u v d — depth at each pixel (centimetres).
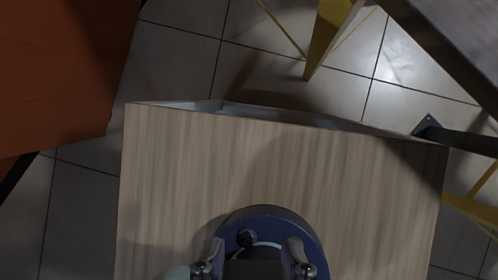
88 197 146.0
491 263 134.0
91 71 115.0
